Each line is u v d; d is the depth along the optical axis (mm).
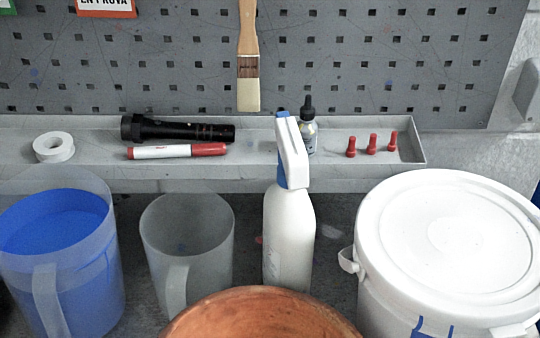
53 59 865
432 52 843
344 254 765
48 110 894
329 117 908
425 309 618
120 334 813
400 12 830
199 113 902
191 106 893
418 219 708
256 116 904
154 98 883
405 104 900
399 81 873
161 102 887
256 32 815
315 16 803
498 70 866
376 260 655
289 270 769
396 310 658
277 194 731
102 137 899
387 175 844
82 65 872
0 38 817
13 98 879
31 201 782
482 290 636
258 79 810
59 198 797
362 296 735
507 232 696
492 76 872
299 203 726
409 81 873
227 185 1032
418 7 798
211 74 857
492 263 663
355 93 884
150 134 875
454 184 751
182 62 844
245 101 829
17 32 837
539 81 844
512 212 716
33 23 803
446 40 831
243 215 974
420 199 732
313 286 874
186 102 888
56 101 883
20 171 825
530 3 826
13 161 857
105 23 803
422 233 692
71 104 887
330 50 836
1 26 805
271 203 744
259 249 923
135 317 832
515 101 914
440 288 634
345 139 906
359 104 898
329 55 841
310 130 841
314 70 857
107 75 856
